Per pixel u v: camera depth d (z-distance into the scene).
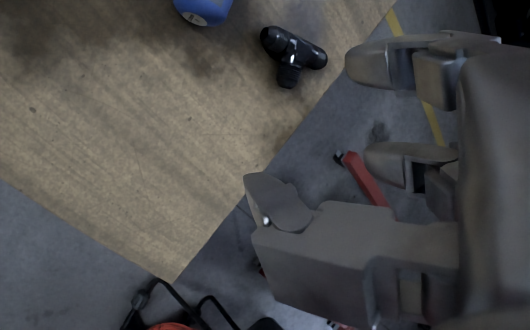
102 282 1.112
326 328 1.970
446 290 0.067
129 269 1.161
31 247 0.950
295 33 0.273
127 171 0.225
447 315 0.070
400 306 0.083
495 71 0.076
